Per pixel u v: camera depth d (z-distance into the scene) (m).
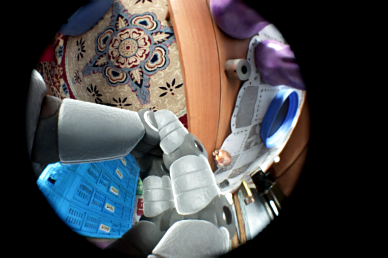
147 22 0.378
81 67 0.470
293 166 0.266
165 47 0.477
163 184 0.054
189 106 0.148
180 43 0.100
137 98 0.639
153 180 0.055
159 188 0.052
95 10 0.210
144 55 0.497
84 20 0.224
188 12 0.073
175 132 0.055
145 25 0.389
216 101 0.144
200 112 0.153
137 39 0.437
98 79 0.542
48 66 0.365
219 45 0.099
